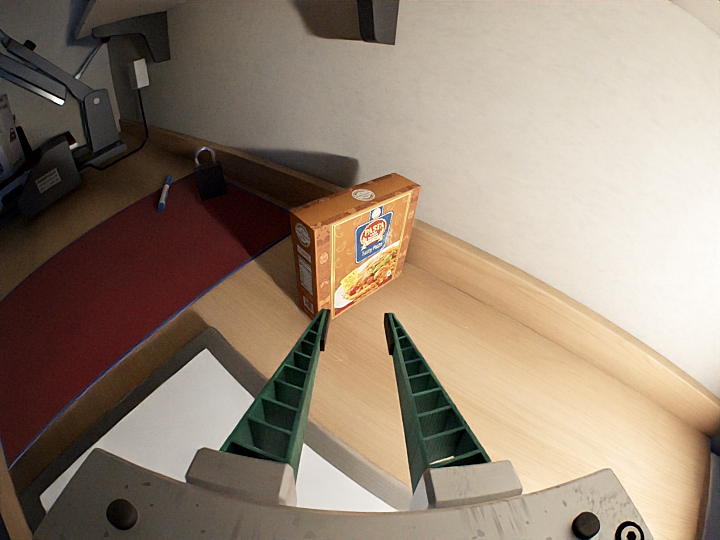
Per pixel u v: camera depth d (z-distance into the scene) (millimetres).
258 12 291
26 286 286
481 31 185
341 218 226
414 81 256
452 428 81
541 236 268
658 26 78
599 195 204
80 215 440
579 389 253
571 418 229
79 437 158
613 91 145
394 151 322
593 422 222
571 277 266
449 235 336
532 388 258
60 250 359
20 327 233
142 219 425
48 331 243
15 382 178
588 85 157
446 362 281
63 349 232
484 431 228
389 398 252
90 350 241
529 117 210
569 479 183
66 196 507
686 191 136
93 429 168
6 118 331
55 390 194
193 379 225
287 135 408
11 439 129
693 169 122
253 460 57
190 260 359
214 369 235
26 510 79
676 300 182
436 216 340
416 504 57
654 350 218
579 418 228
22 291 277
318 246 226
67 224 417
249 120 438
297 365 112
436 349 292
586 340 268
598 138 178
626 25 100
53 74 401
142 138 770
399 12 212
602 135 174
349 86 301
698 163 115
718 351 148
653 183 159
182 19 370
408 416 85
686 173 129
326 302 282
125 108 809
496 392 256
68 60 544
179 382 220
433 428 84
